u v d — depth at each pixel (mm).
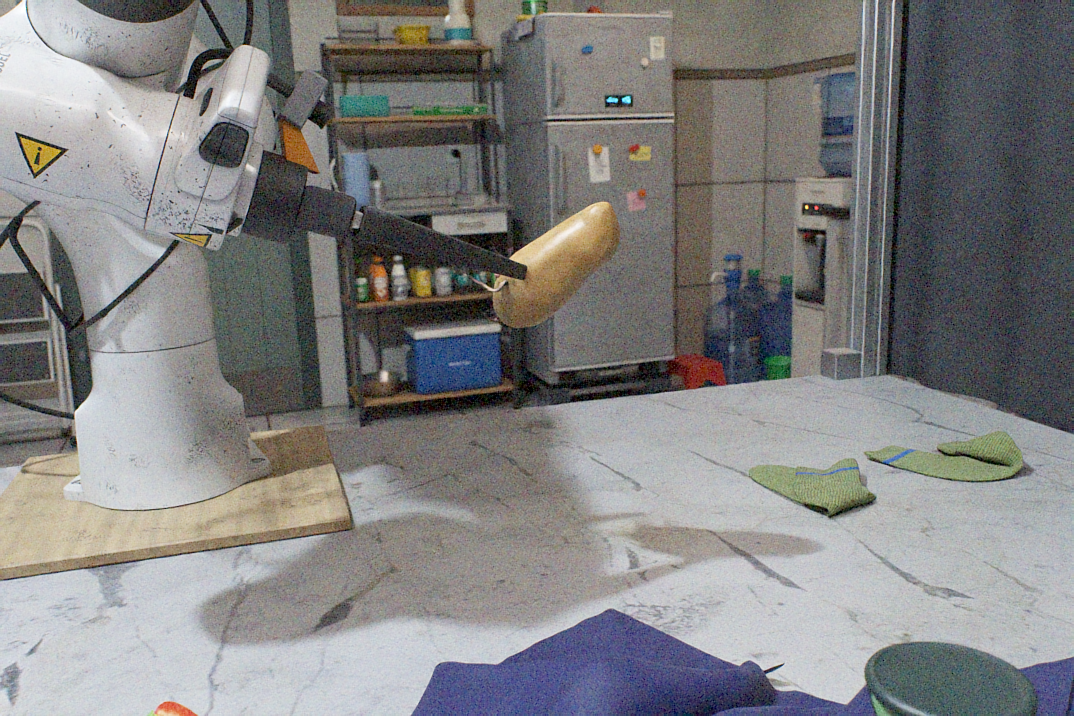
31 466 961
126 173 543
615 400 1185
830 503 780
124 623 642
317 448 987
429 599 661
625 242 3790
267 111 842
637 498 842
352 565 722
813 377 1267
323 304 4083
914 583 658
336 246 3984
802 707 503
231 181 552
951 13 1095
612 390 4013
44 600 682
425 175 4121
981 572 671
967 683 336
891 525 761
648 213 3799
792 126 4408
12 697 555
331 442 1048
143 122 543
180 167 542
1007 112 1047
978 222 1099
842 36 4001
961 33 1084
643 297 3863
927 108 1165
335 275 4076
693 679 469
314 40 3867
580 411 1139
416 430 1083
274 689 554
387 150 4047
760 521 779
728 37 4464
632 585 671
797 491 818
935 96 1141
